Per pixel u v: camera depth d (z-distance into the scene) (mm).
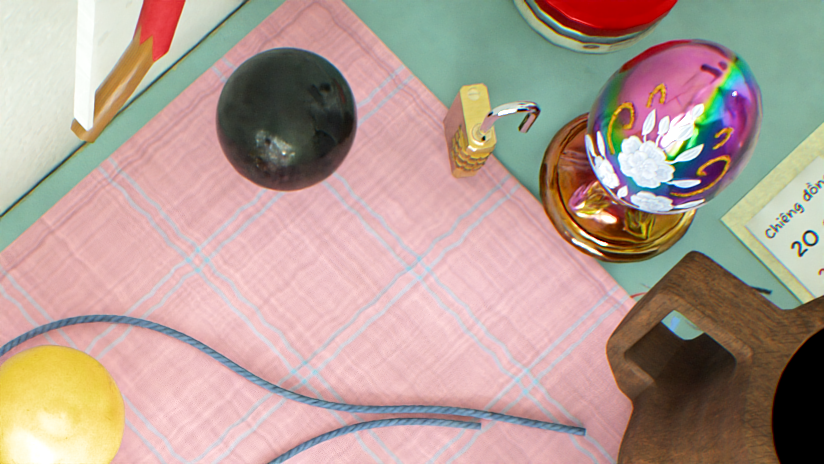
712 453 656
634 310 683
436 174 811
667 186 715
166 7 565
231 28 819
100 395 728
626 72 715
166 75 816
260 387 795
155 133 810
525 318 804
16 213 804
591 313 805
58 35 670
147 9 572
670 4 794
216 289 801
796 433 790
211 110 812
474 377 799
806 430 790
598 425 797
